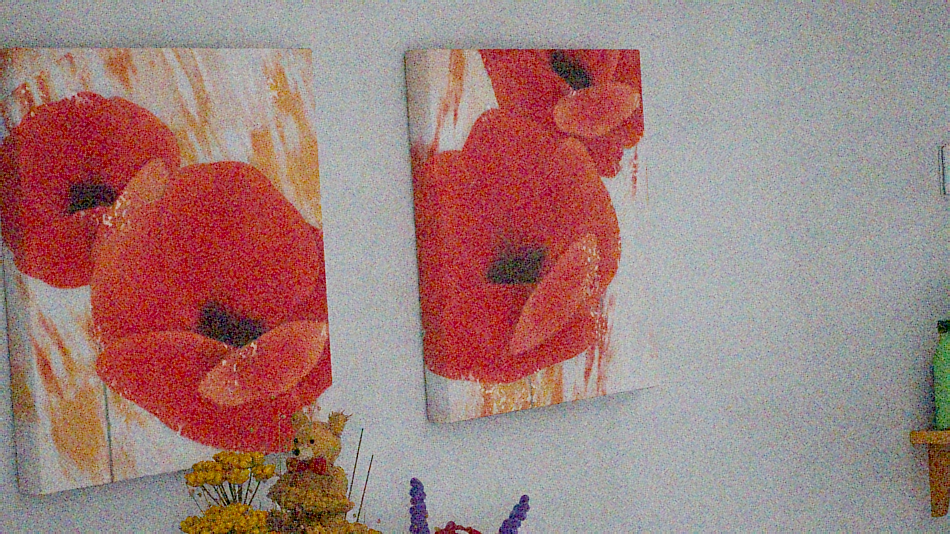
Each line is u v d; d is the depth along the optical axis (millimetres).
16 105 2441
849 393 3703
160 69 2589
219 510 2507
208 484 2681
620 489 3255
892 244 3812
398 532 2916
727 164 3470
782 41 3588
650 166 3327
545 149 3088
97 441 2510
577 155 3138
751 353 3503
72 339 2488
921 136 3890
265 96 2709
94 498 2555
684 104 3393
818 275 3646
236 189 2671
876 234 3776
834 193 3686
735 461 3465
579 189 3140
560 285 3104
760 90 3540
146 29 2629
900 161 3838
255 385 2686
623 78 3219
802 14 3631
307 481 2631
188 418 2608
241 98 2680
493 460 3055
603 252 3175
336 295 2845
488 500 3045
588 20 3230
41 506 2501
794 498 3579
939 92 3938
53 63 2478
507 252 3025
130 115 2555
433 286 2937
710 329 3426
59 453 2471
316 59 2830
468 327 2964
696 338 3399
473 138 2981
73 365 2488
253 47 2752
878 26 3798
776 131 3569
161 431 2578
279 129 2724
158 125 2585
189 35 2677
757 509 3504
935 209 3918
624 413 3267
